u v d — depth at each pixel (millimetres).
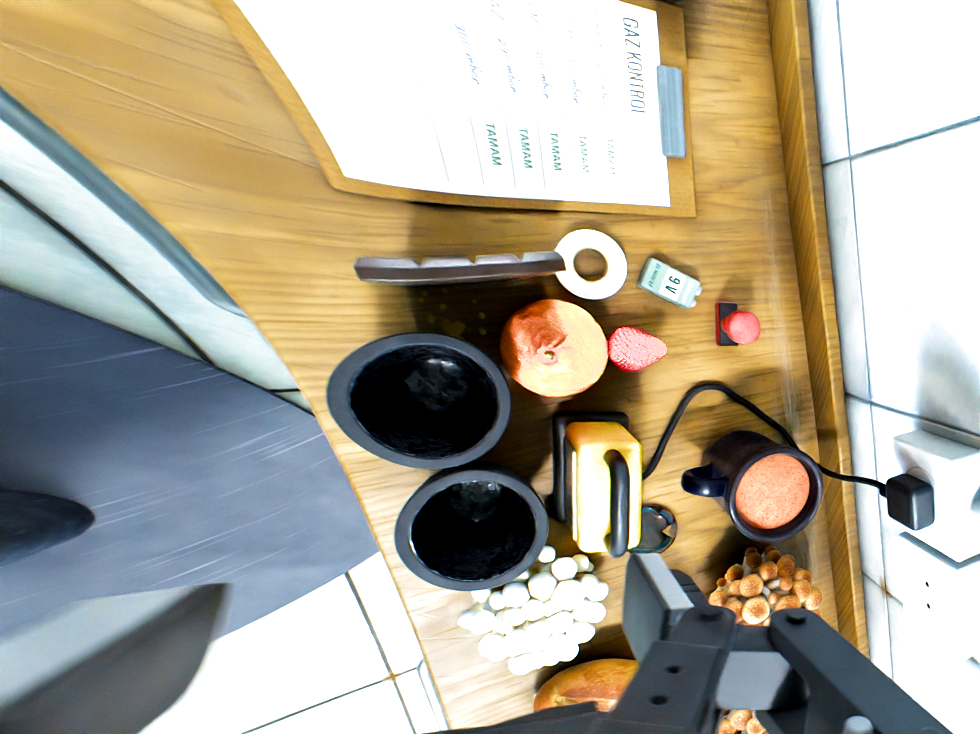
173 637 110
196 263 448
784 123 535
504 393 390
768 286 574
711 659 105
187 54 372
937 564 471
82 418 981
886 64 429
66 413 977
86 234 961
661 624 132
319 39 383
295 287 394
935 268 437
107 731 107
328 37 384
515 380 471
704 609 130
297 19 380
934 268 438
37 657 101
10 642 105
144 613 109
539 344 415
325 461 1075
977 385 429
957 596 458
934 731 102
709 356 556
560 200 457
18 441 975
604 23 446
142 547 1027
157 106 371
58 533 968
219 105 376
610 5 446
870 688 114
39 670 99
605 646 561
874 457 583
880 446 566
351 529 1114
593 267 485
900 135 435
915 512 439
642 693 92
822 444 632
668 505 566
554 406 491
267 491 1054
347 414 347
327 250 397
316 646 1146
